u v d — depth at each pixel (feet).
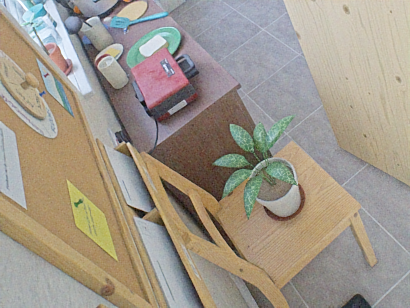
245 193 4.055
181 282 2.602
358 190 6.243
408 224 5.633
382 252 5.506
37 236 1.453
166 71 5.075
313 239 4.485
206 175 5.363
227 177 5.574
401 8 3.726
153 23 6.731
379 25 4.099
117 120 5.434
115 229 2.351
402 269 5.276
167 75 5.008
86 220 2.028
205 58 5.512
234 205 5.155
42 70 3.231
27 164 1.832
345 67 5.086
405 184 6.039
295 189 4.492
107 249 2.031
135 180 3.394
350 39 4.614
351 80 5.190
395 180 6.138
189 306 2.451
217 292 4.032
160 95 4.787
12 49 2.854
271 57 9.192
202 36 10.836
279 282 4.429
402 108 4.790
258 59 9.312
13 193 1.543
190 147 5.032
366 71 4.813
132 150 3.598
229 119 5.158
